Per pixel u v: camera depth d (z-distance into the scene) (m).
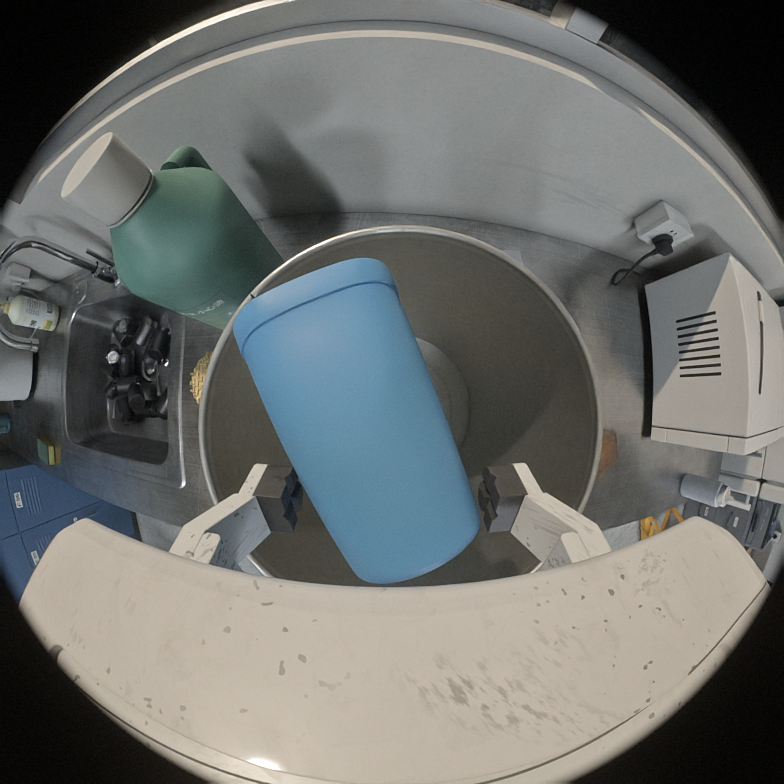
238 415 0.195
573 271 0.467
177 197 0.138
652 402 0.473
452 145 0.281
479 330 0.281
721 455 0.484
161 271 0.160
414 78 0.175
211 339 0.451
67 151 0.108
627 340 0.471
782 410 0.211
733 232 0.198
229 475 0.172
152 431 0.614
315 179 0.358
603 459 0.468
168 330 0.569
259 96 0.180
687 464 0.478
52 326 0.419
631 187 0.257
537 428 0.239
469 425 0.450
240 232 0.206
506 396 0.305
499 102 0.192
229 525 0.068
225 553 0.060
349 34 0.118
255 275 0.259
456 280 0.211
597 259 0.469
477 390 0.404
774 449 0.278
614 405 0.470
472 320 0.272
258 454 0.225
